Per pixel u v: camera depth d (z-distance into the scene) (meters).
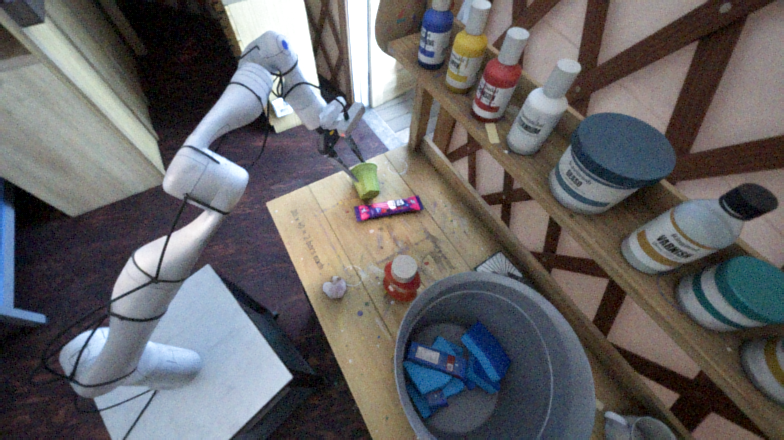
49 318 1.585
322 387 1.442
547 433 0.439
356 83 2.195
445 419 0.626
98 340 0.549
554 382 0.479
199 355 0.830
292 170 2.100
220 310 0.891
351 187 0.926
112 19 2.393
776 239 0.537
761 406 0.330
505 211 1.300
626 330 0.880
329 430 1.357
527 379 0.555
